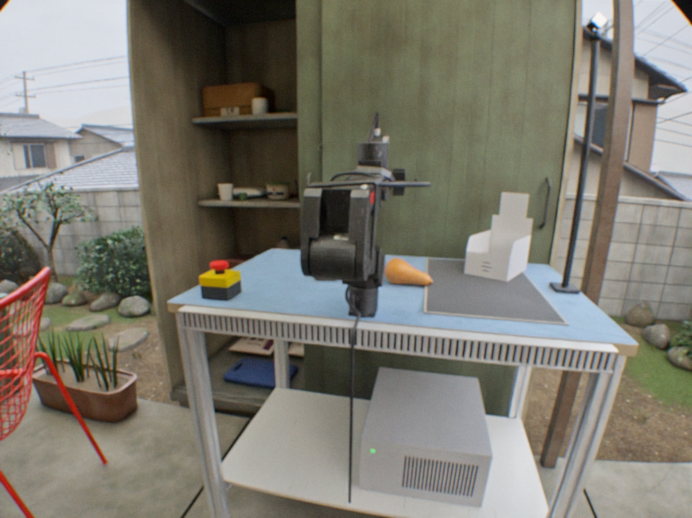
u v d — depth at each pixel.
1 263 4.589
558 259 3.748
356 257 0.469
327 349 1.532
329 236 0.492
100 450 1.340
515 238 1.106
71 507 1.150
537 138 1.143
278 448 1.170
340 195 0.483
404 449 0.942
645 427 2.056
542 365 0.648
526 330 0.690
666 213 3.376
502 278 0.986
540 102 1.109
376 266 0.727
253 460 1.117
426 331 0.692
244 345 2.138
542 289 0.931
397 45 1.146
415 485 0.970
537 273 1.078
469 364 1.420
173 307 0.828
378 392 1.161
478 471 0.913
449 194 1.253
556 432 1.314
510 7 1.043
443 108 1.178
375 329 0.700
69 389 1.570
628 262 3.603
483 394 1.447
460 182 1.234
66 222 4.218
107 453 1.419
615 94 0.968
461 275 1.037
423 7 1.095
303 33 1.219
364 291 0.727
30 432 1.494
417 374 1.264
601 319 0.739
